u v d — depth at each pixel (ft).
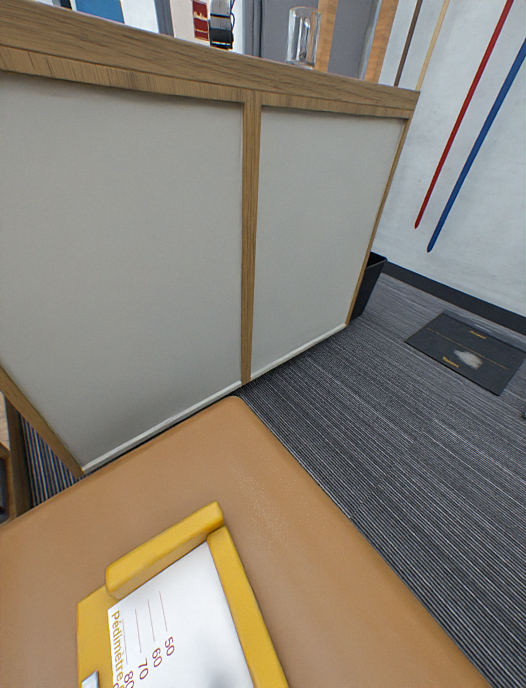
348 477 2.614
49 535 0.958
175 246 1.718
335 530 1.016
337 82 1.808
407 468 2.720
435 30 4.101
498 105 3.856
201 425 1.316
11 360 1.465
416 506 2.457
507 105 3.924
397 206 5.468
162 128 1.358
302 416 3.115
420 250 5.431
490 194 4.352
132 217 1.476
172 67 1.238
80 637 0.770
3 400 2.751
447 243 5.029
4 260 1.241
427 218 5.134
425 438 2.994
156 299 1.826
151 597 0.830
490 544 2.289
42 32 0.983
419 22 4.334
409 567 2.126
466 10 3.939
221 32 3.179
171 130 1.385
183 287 1.913
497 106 3.866
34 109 1.078
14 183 1.140
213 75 1.350
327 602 0.870
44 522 0.985
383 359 3.948
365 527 2.303
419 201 5.136
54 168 1.189
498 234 4.446
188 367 2.359
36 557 0.914
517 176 4.072
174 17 17.521
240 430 1.310
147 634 0.777
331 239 2.716
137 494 1.066
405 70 4.641
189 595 0.837
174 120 1.372
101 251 1.465
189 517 0.891
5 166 1.104
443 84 4.343
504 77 3.867
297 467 1.200
